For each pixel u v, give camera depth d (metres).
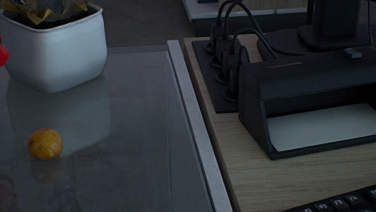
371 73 1.033
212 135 1.079
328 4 1.235
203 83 1.187
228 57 1.159
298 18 3.785
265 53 1.240
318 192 0.932
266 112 1.068
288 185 0.945
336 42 1.242
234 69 1.120
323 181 0.952
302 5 3.756
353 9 1.243
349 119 1.062
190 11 3.735
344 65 1.034
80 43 1.147
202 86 1.178
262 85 0.994
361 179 0.956
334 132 1.032
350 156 1.002
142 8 4.109
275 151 0.992
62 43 1.124
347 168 0.977
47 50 1.116
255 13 3.740
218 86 1.164
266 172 0.971
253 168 0.979
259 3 3.721
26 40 1.124
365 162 0.989
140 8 4.109
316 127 1.044
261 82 0.996
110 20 3.967
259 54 1.277
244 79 1.034
